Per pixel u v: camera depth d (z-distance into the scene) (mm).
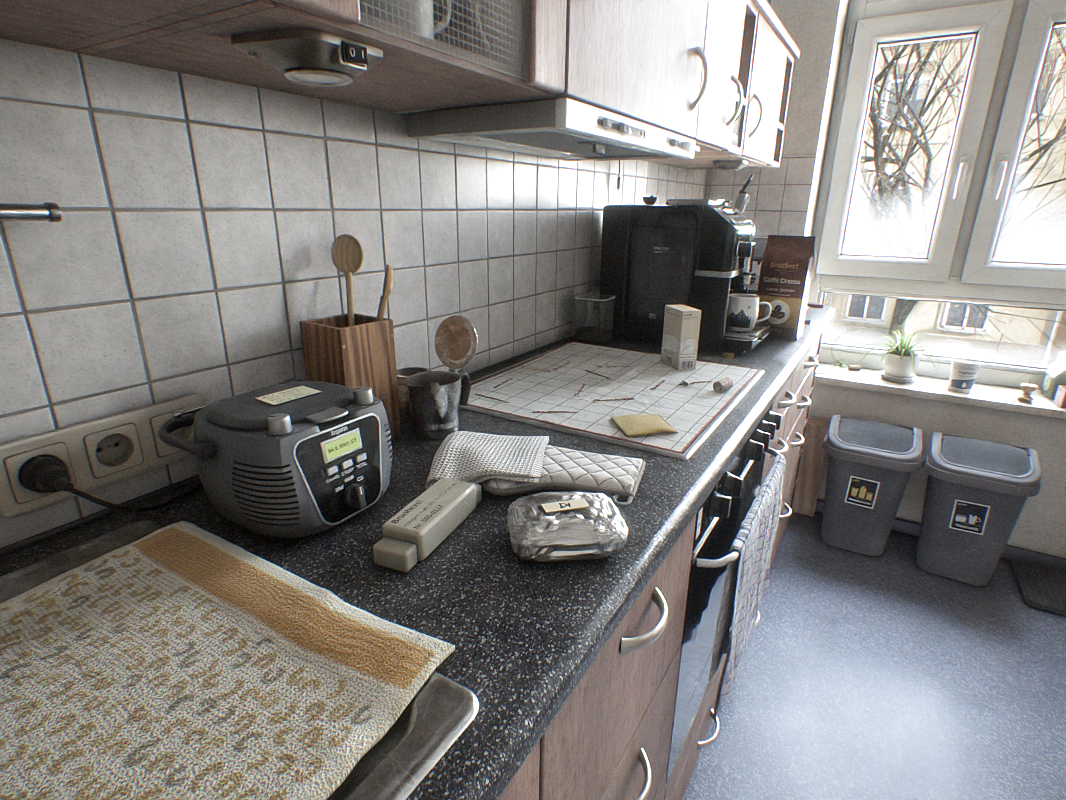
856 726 1529
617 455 866
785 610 1968
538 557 590
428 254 1089
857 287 2493
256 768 380
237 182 756
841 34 2242
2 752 390
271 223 807
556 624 515
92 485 665
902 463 2084
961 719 1553
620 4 872
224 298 769
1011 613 1965
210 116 713
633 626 669
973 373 2197
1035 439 2127
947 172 2222
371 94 794
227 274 767
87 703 429
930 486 2104
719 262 1418
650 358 1397
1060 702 1610
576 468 763
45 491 613
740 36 1420
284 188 815
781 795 1347
